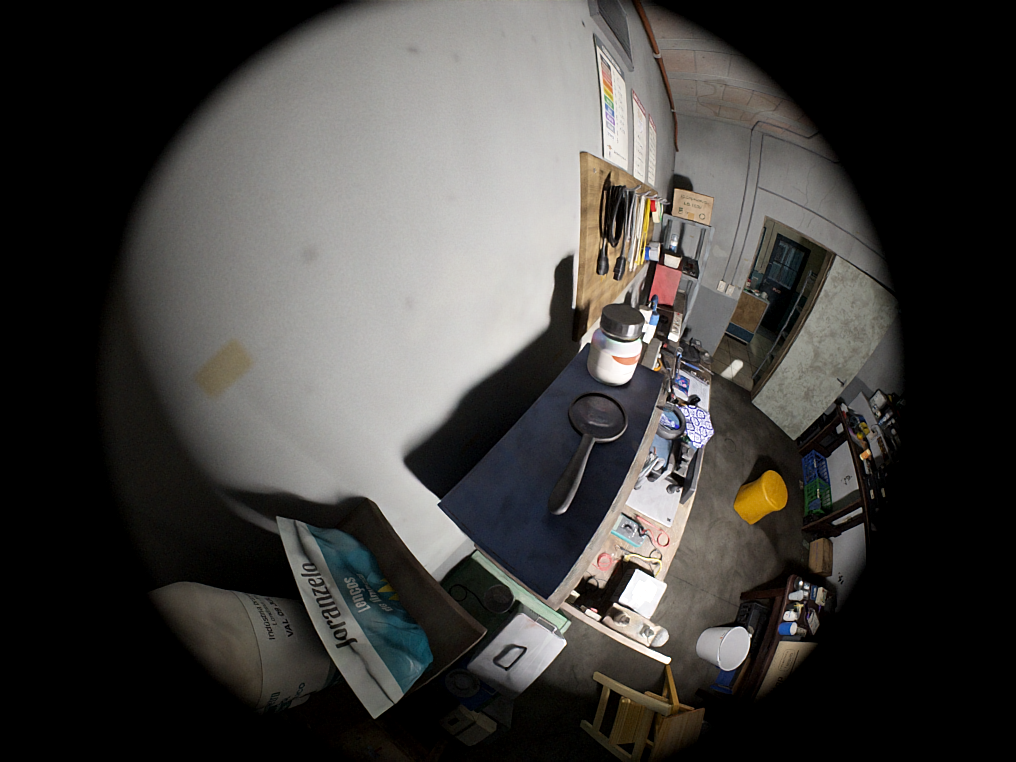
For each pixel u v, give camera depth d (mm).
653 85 291
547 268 317
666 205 1185
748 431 1596
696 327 2061
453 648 114
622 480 228
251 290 81
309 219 90
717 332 1877
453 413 295
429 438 278
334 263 118
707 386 1151
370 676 53
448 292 207
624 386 327
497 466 265
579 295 432
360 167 94
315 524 176
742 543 927
